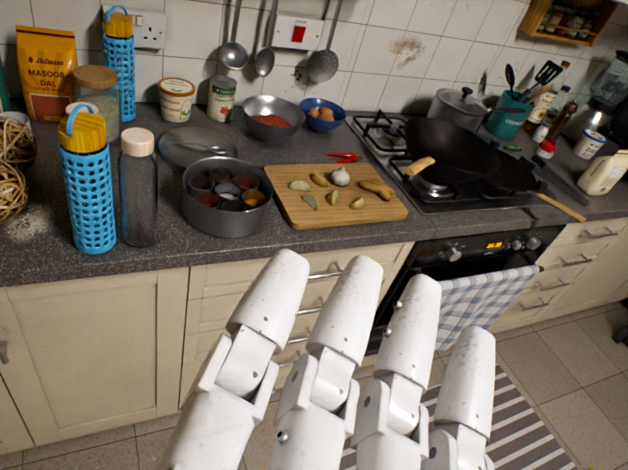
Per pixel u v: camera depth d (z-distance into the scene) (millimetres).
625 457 1762
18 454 1277
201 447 71
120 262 775
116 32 960
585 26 1544
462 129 1257
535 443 1711
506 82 1666
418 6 1303
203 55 1177
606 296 2199
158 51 1126
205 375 80
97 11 1011
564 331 2255
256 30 1180
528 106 1540
